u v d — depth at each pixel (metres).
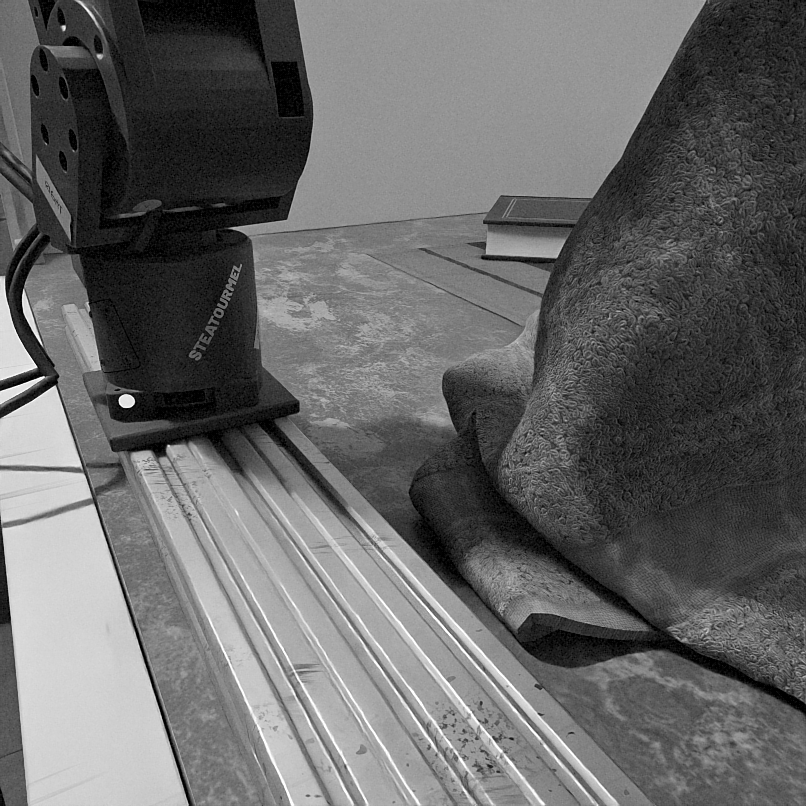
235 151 0.228
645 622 0.201
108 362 0.268
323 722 0.151
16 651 0.202
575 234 0.207
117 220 0.242
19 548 0.245
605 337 0.187
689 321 0.181
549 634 0.204
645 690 0.186
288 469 0.247
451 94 0.747
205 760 0.167
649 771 0.165
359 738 0.147
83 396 0.352
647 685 0.188
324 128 0.696
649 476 0.196
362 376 0.377
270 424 0.281
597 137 0.856
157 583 0.224
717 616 0.192
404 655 0.168
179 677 0.189
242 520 0.218
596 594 0.207
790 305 0.177
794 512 0.205
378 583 0.192
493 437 0.239
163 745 0.174
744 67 0.173
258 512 0.224
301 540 0.209
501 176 0.812
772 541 0.206
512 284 0.539
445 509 0.235
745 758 0.168
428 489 0.245
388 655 0.168
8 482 0.284
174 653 0.197
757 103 0.173
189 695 0.184
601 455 0.193
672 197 0.181
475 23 0.732
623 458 0.193
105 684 0.191
